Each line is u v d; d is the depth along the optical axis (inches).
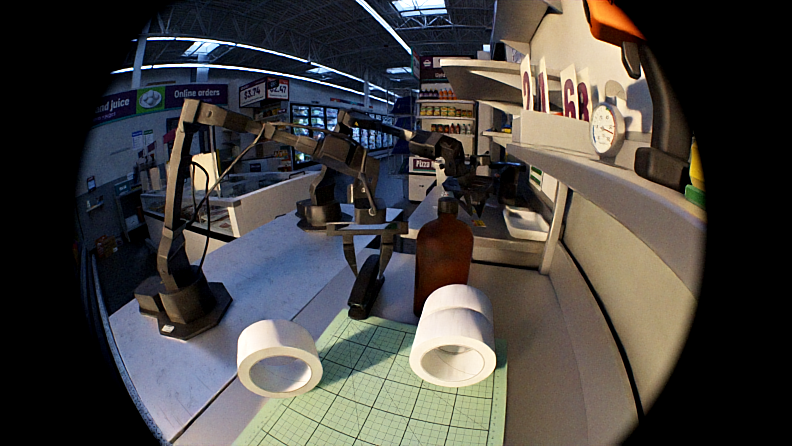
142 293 13.46
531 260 23.54
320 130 14.17
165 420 6.02
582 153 11.54
